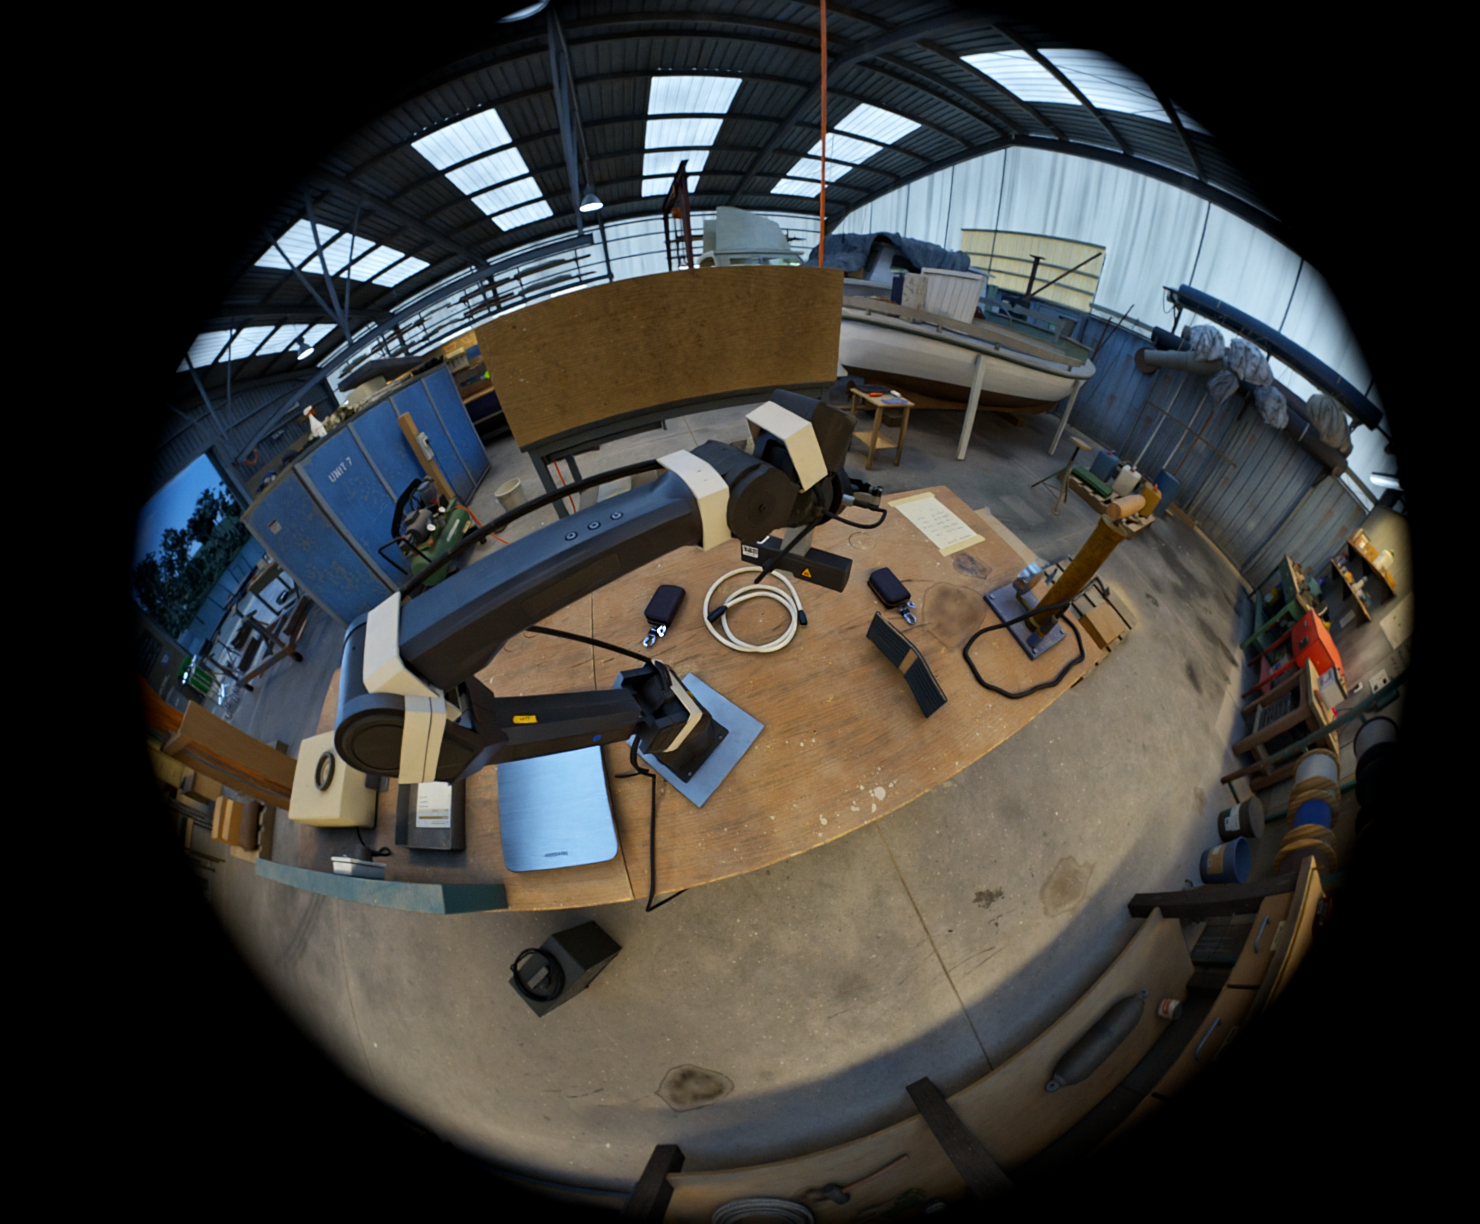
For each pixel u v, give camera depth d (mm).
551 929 758
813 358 1452
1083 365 2718
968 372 2364
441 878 270
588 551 163
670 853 361
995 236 3512
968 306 1978
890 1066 430
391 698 94
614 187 3913
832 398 3892
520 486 2343
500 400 1037
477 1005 422
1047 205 2201
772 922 865
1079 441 2000
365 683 86
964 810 1082
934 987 637
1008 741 1244
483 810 361
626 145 2478
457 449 2443
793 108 1938
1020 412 3926
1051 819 985
